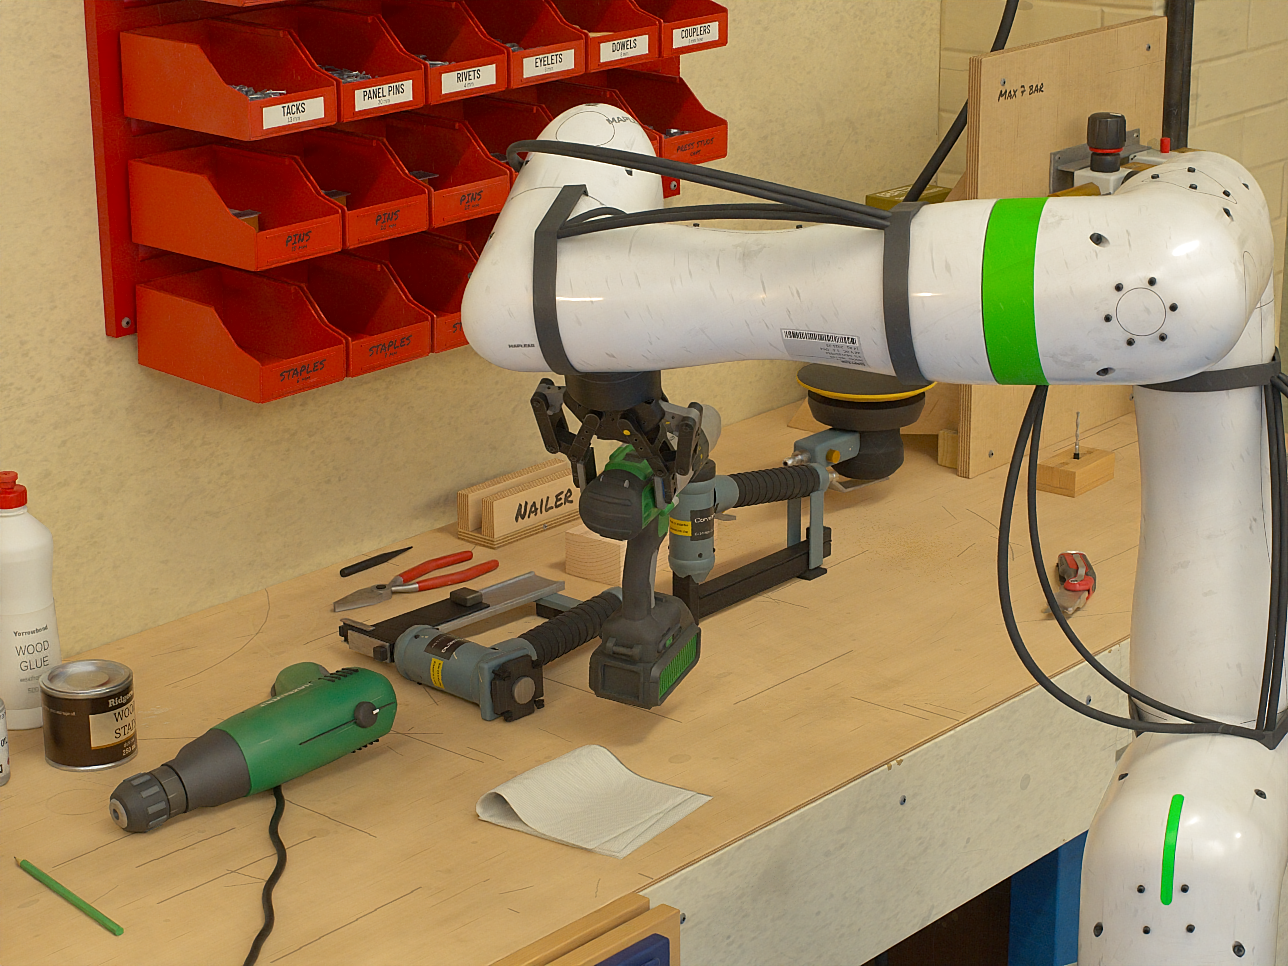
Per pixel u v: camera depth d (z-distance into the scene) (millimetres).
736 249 1922
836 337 1892
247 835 2252
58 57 2487
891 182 3473
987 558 2864
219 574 2753
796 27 3271
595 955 2056
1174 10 3285
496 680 2446
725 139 2914
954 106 3499
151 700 2521
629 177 2043
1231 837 1910
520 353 1975
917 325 1859
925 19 3461
